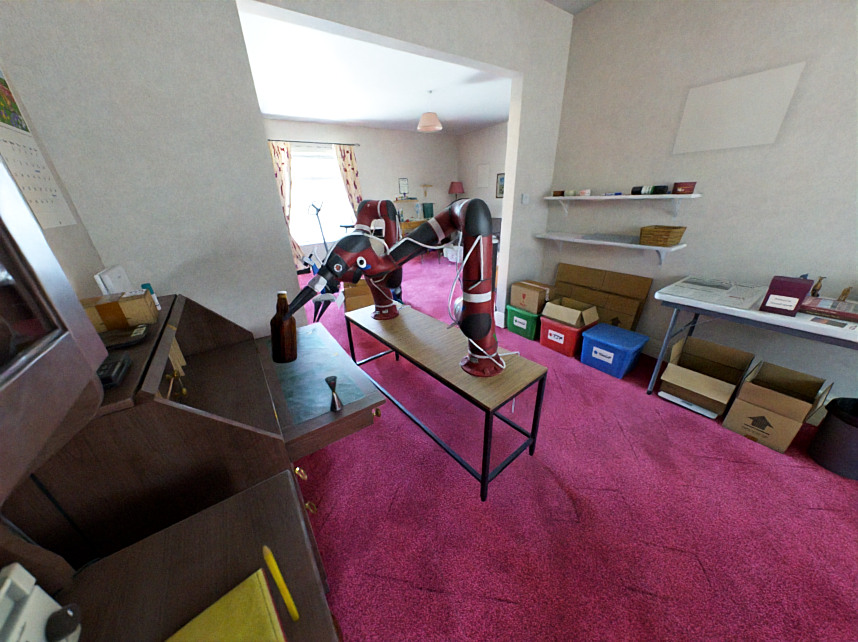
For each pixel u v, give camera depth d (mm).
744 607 1001
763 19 1600
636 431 1736
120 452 582
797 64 1548
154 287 1421
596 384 2165
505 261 2863
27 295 283
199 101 1304
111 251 1299
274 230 1631
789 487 1385
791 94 1587
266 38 2472
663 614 993
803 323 1357
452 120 5520
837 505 1301
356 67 3096
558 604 1027
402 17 1650
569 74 2458
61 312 302
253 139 1452
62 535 572
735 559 1129
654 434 1710
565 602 1031
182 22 1204
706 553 1151
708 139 1887
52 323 295
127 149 1230
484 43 1977
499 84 3761
